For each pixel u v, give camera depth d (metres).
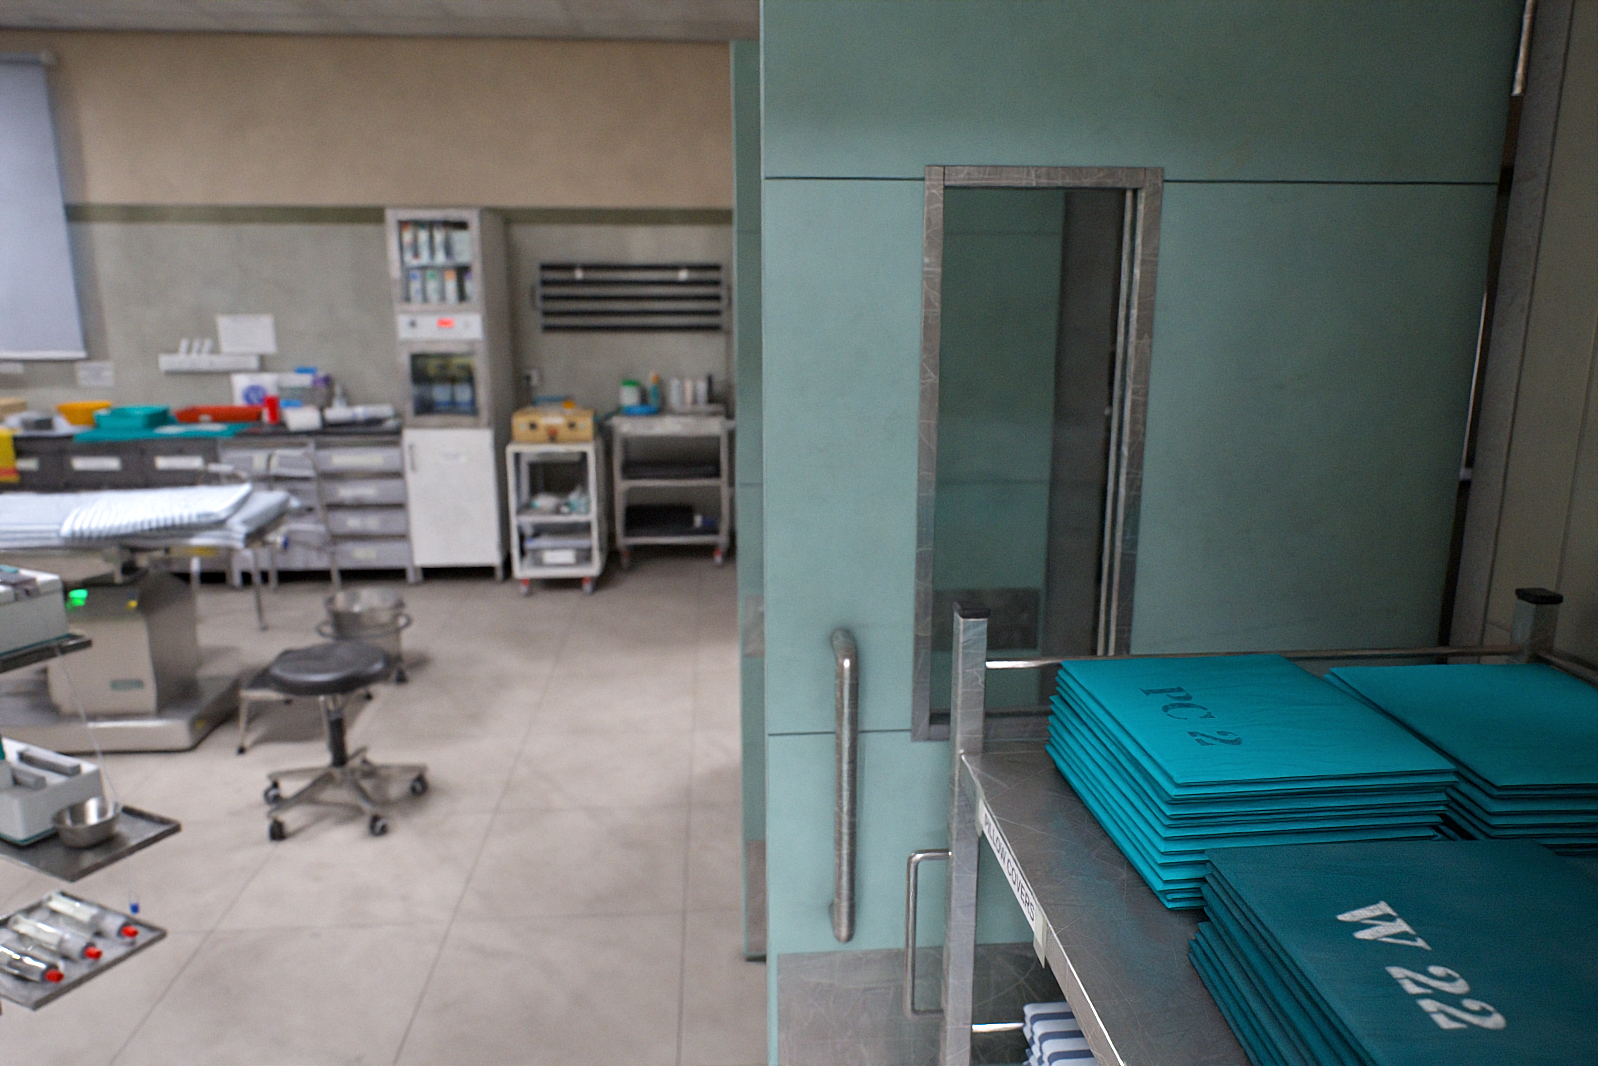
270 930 2.835
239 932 2.826
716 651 4.931
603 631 5.204
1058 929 0.688
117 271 6.189
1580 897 0.584
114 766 3.774
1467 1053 0.466
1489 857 0.623
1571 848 0.727
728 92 6.248
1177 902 0.706
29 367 6.264
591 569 5.792
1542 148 1.013
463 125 6.173
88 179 6.079
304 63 6.038
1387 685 0.880
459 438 5.797
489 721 4.158
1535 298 1.030
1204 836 0.699
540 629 5.232
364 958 2.720
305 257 6.253
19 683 4.198
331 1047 2.407
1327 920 0.563
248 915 2.901
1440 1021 0.486
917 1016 1.003
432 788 3.617
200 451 5.735
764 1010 2.530
